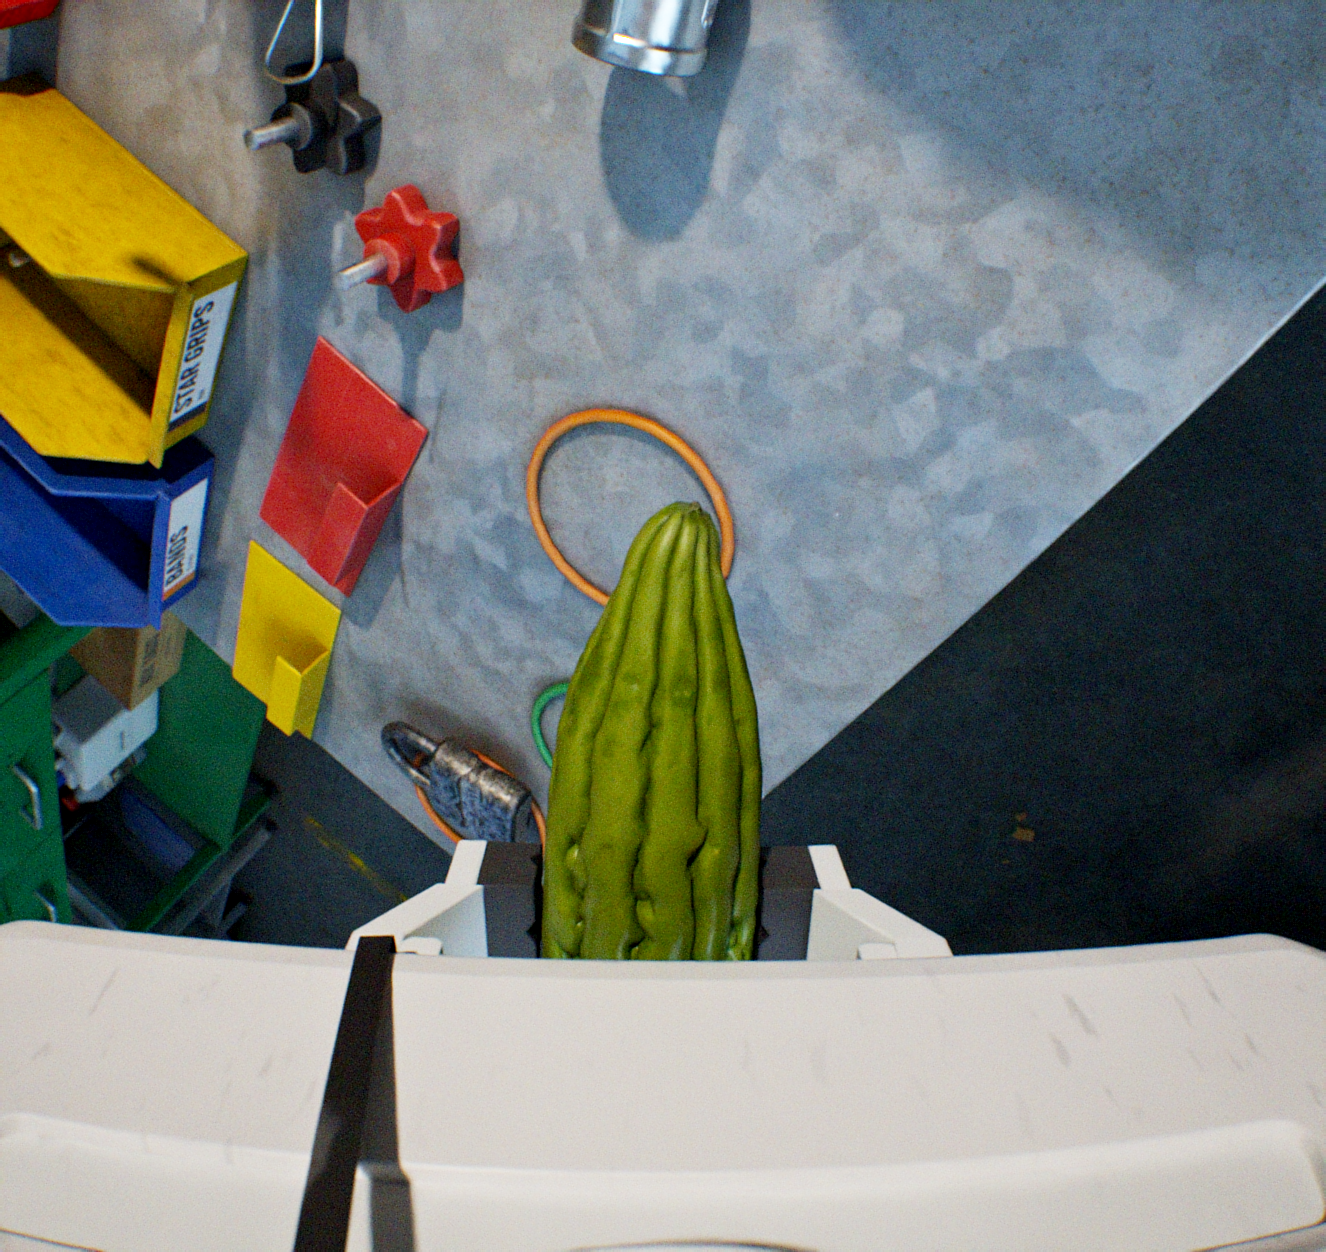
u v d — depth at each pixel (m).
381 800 2.220
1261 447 0.994
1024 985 0.120
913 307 0.296
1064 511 0.311
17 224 0.343
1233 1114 0.096
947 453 0.318
